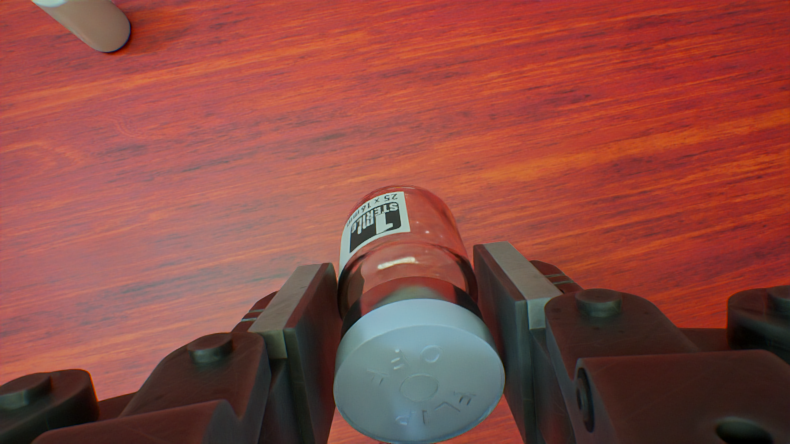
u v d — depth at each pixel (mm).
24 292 277
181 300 280
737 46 311
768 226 297
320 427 68
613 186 297
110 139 289
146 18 299
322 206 289
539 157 297
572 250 291
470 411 78
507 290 65
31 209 283
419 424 79
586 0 311
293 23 302
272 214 288
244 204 288
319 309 78
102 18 266
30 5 298
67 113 290
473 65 303
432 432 80
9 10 297
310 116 295
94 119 291
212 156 290
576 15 309
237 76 297
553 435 55
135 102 293
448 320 69
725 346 50
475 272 97
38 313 276
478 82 302
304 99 296
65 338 275
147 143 290
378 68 300
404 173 293
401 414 77
